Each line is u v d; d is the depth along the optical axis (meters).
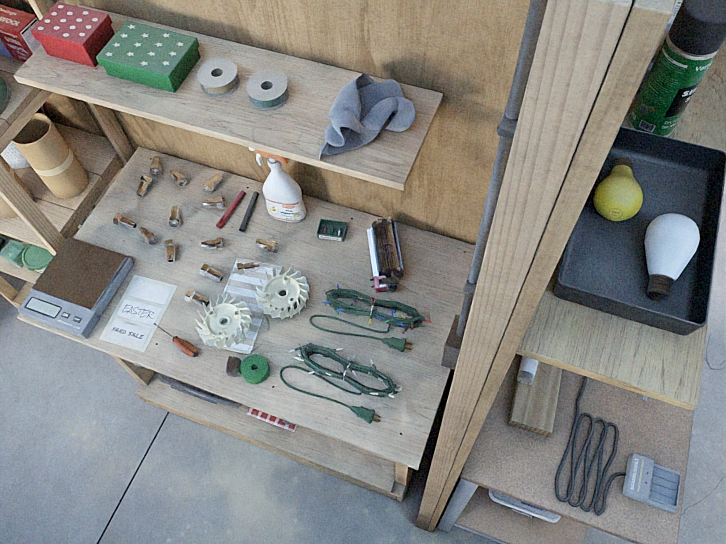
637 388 0.715
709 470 2.149
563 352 0.734
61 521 2.136
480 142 1.304
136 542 2.095
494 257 0.539
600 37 0.326
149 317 1.555
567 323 0.753
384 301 1.524
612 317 0.755
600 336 0.743
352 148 1.155
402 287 1.575
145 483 2.191
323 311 1.549
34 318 1.551
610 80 0.346
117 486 2.189
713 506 2.091
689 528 2.060
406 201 1.583
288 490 2.163
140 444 2.260
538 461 1.312
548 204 0.454
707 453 2.178
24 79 1.285
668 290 0.739
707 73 0.952
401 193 1.561
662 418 1.349
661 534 1.234
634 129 0.843
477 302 0.618
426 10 1.078
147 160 1.811
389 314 1.539
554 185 0.435
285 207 1.625
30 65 1.301
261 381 1.454
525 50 0.629
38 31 1.256
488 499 1.919
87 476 2.209
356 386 1.445
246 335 1.520
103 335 1.535
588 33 0.327
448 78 1.189
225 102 1.229
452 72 1.173
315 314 1.545
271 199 1.610
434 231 1.652
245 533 2.098
